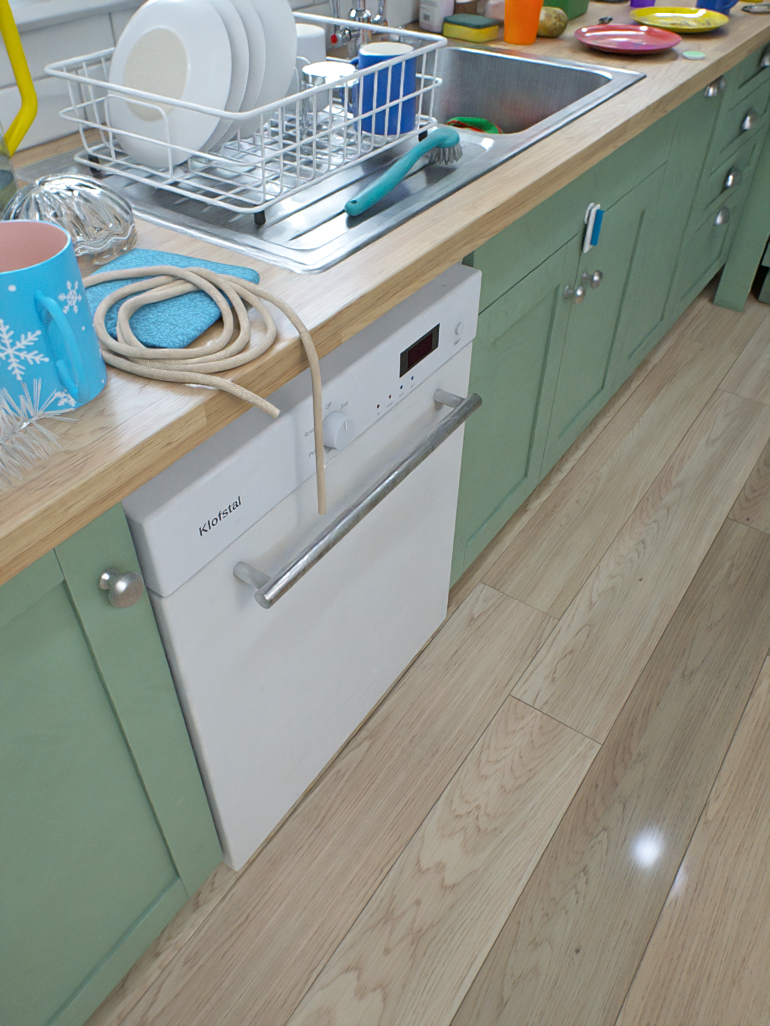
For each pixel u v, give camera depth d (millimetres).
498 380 1318
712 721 1483
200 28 907
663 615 1671
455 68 1533
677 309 2236
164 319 723
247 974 1162
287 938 1199
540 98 1475
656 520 1886
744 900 1245
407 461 960
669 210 1786
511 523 1875
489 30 1548
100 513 601
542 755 1428
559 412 1661
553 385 1553
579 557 1794
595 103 1249
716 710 1500
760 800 1368
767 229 2446
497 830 1325
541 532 1853
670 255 1957
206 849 1077
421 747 1438
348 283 803
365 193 942
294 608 983
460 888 1255
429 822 1335
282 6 979
